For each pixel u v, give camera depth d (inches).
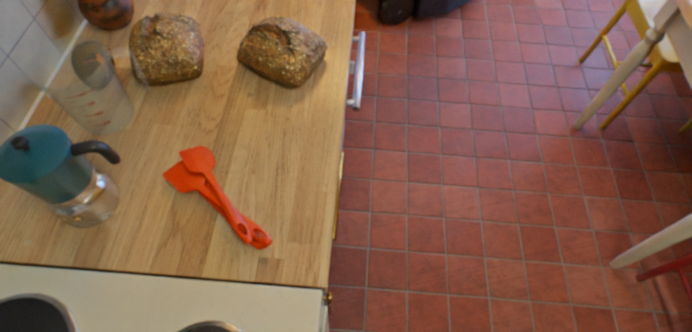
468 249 64.08
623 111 79.72
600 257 64.18
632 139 76.16
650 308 60.35
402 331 57.56
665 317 59.72
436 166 71.74
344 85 33.48
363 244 63.99
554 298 60.62
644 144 75.63
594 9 95.18
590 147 74.90
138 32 31.33
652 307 60.52
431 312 59.02
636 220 67.61
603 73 84.64
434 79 82.28
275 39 31.13
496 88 81.54
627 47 88.89
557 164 72.91
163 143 30.03
